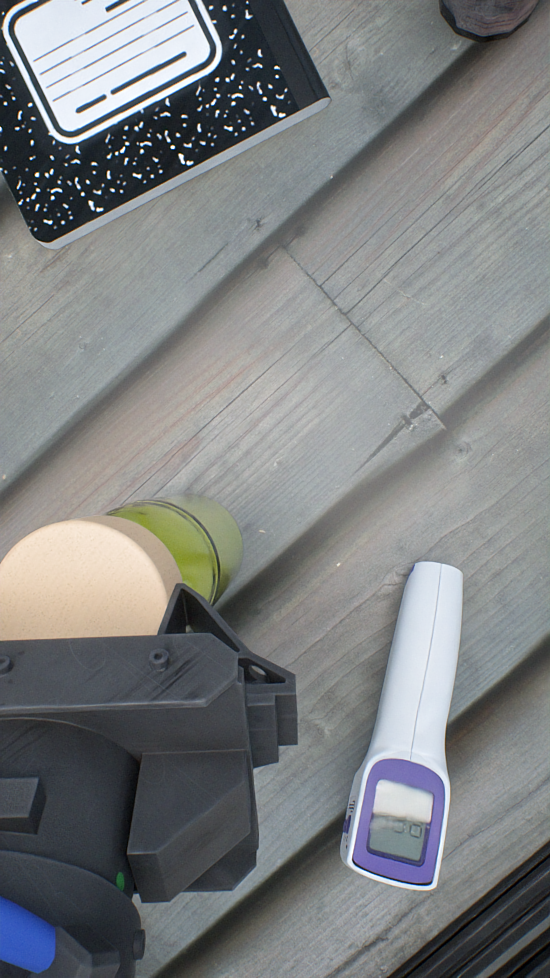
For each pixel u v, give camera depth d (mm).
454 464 415
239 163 421
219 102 409
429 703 354
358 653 421
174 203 424
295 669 424
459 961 403
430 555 417
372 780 343
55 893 147
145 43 411
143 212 425
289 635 424
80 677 168
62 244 426
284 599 424
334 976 426
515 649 415
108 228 427
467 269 413
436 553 417
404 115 414
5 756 169
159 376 427
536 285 410
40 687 166
